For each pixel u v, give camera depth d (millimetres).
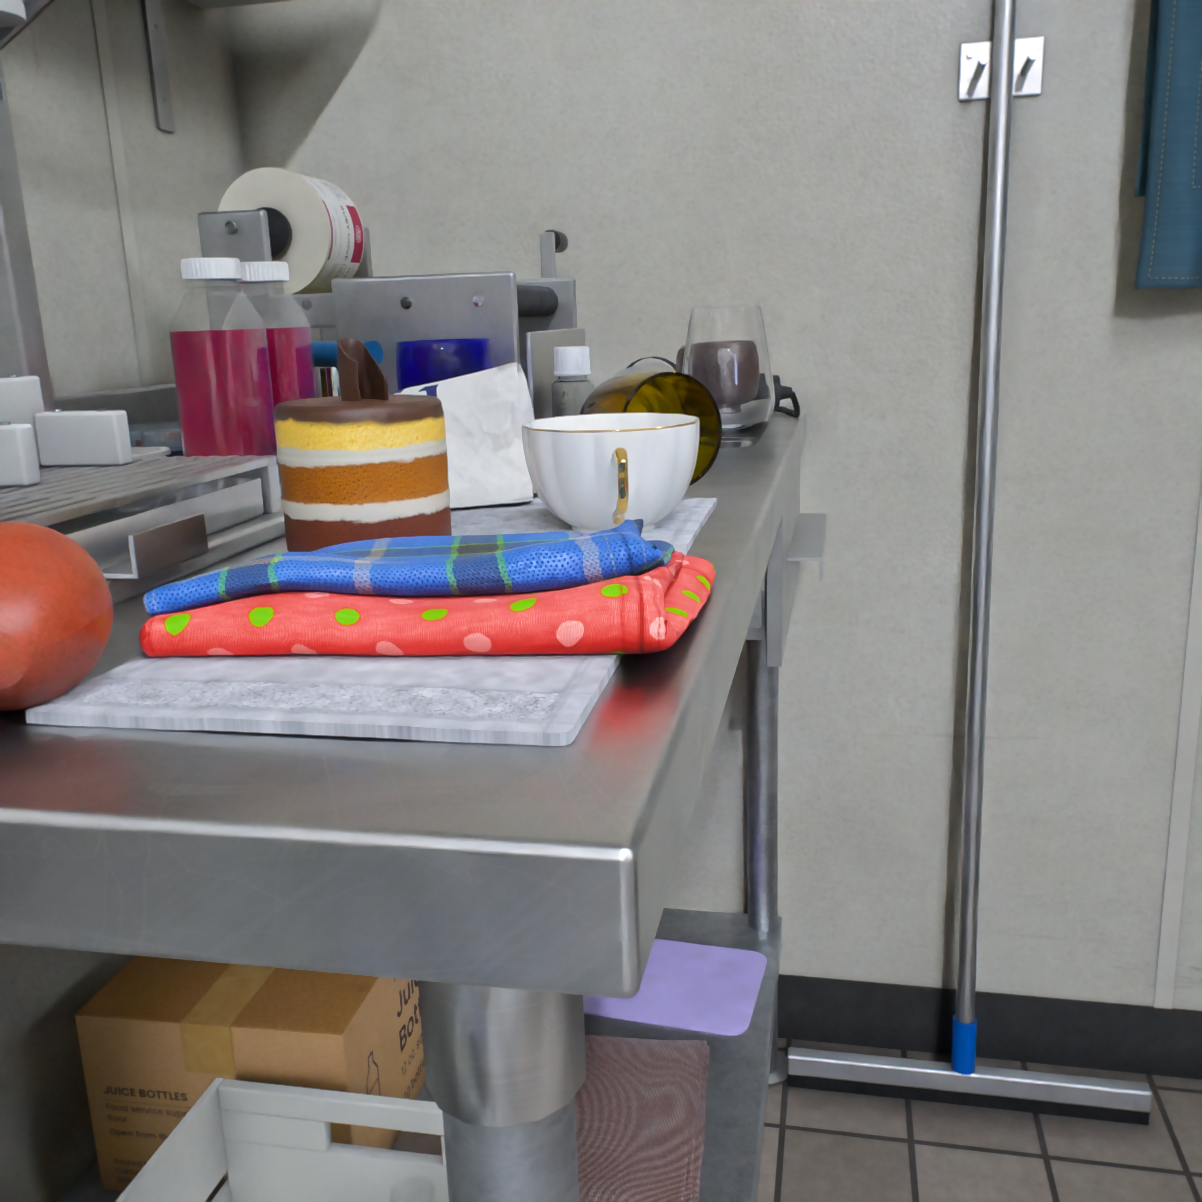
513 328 1052
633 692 368
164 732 347
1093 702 1447
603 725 339
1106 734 1453
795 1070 1531
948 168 1333
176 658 409
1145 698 1433
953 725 1491
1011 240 1338
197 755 327
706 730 398
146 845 287
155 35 1301
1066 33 1276
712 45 1353
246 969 1119
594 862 263
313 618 398
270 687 371
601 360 1470
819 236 1380
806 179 1367
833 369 1414
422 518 571
